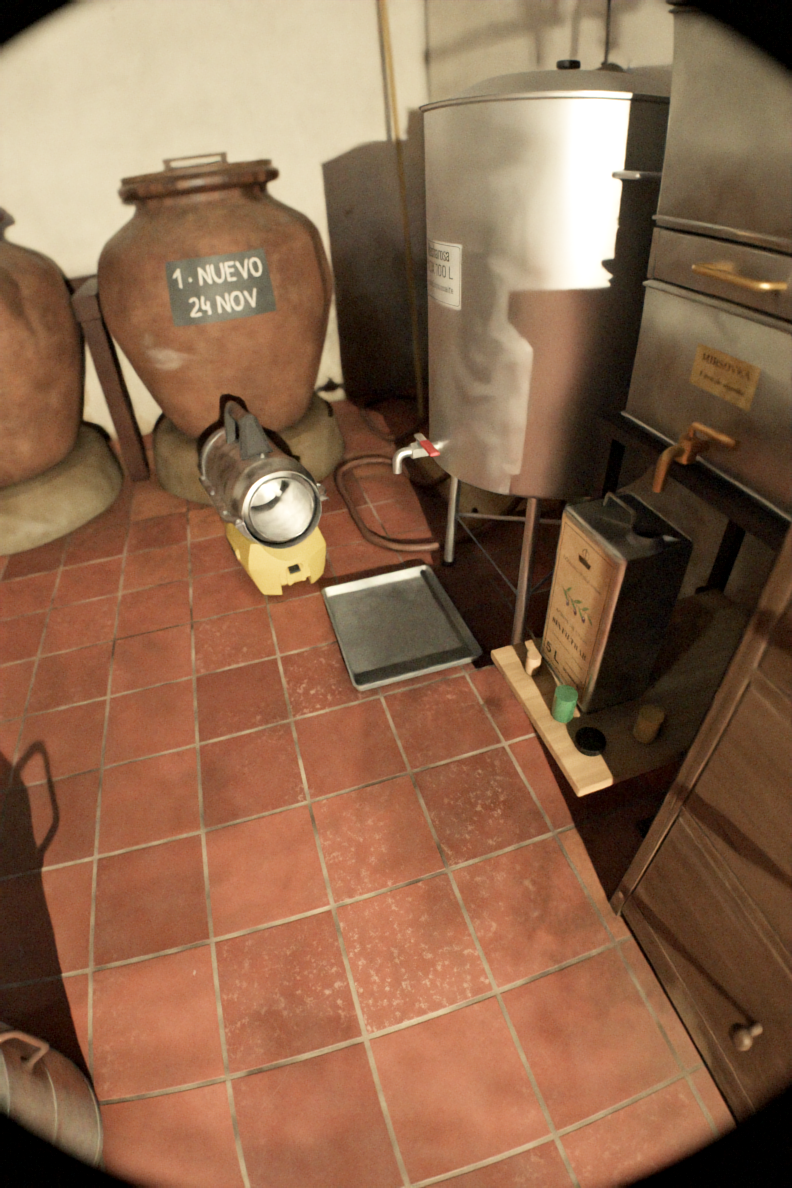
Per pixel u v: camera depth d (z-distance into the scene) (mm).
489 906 876
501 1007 758
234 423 1530
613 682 863
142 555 1728
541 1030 729
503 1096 667
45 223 1927
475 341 921
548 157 710
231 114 1901
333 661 1325
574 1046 708
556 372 886
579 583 821
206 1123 652
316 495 1399
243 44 1771
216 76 1812
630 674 864
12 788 1087
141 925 873
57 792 1079
